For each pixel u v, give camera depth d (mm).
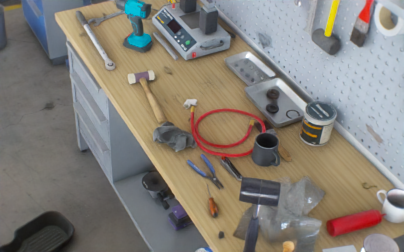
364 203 2078
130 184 3007
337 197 2092
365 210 2054
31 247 2932
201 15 2636
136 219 2845
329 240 1951
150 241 2754
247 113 2379
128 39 2666
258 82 2510
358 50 2076
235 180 2127
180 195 2063
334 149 2272
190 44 2634
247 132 2299
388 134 2065
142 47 2659
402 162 2043
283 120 2379
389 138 2066
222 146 2238
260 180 1684
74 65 2998
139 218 2850
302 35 2337
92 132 2977
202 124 2339
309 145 2281
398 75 1941
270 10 2482
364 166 2212
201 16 2639
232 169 2152
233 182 2120
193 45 2623
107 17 2861
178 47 2666
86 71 2717
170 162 2177
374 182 2155
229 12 2786
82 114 3073
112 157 2893
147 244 2762
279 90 2521
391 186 2144
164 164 2168
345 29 2104
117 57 2639
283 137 2307
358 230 1988
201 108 2411
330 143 2296
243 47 2746
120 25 2830
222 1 2814
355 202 2079
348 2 2050
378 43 1979
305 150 2260
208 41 2630
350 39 2035
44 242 2957
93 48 2680
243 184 1673
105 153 2960
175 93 2473
